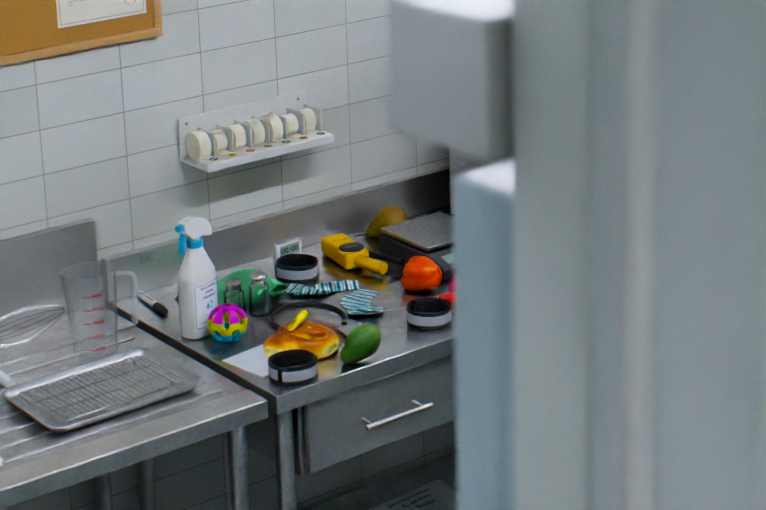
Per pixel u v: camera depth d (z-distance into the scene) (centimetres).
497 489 144.8
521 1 128.0
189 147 433.3
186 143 434.0
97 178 422.4
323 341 397.9
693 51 116.5
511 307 139.1
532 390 135.4
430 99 133.9
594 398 130.1
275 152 437.8
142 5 419.3
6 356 400.5
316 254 457.1
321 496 485.4
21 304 414.1
